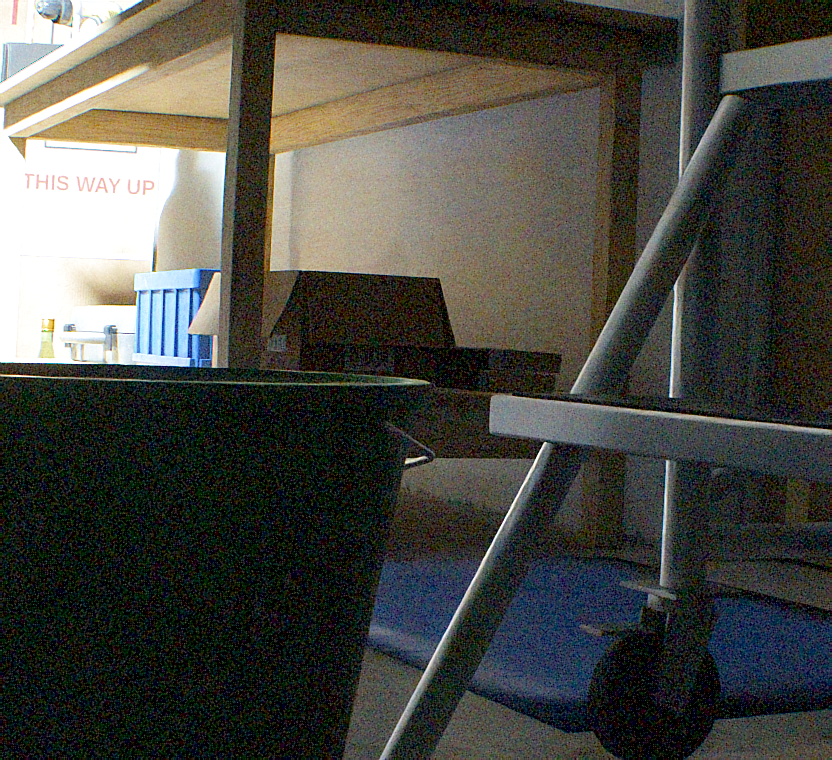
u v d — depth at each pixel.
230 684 0.816
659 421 0.910
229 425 0.781
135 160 3.990
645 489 2.520
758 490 2.438
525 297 2.837
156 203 3.942
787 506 2.391
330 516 0.833
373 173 3.379
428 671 1.067
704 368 1.183
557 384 2.745
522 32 2.341
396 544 2.439
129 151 3.980
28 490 0.773
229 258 2.185
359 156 3.440
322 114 3.380
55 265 3.923
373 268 3.375
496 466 2.925
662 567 1.205
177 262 3.861
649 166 2.508
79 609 0.785
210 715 0.815
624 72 2.424
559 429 0.998
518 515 1.081
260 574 0.810
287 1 2.176
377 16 2.237
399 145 3.272
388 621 1.757
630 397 1.053
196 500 0.783
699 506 1.191
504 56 2.331
